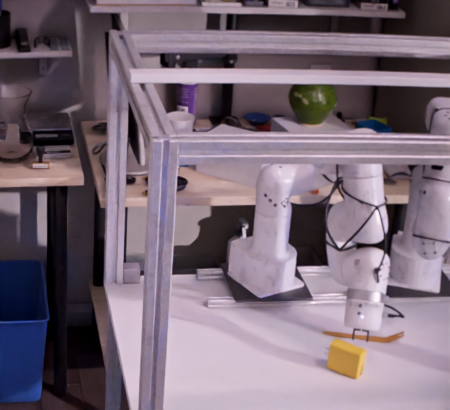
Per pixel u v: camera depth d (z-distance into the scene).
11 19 3.154
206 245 3.606
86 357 3.540
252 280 2.391
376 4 2.972
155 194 1.692
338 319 2.351
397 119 3.188
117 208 2.382
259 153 1.681
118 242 2.415
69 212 3.497
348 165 2.049
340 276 2.145
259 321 2.337
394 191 2.903
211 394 2.094
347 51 2.229
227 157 1.671
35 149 3.062
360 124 3.053
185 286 2.467
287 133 1.693
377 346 2.256
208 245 3.607
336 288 2.473
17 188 3.436
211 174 2.956
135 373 2.154
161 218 1.725
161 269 1.772
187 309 2.377
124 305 2.387
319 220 3.597
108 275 2.455
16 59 3.219
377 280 2.091
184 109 3.255
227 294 2.438
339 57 3.307
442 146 1.691
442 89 2.837
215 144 1.658
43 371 3.463
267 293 2.380
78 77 3.267
